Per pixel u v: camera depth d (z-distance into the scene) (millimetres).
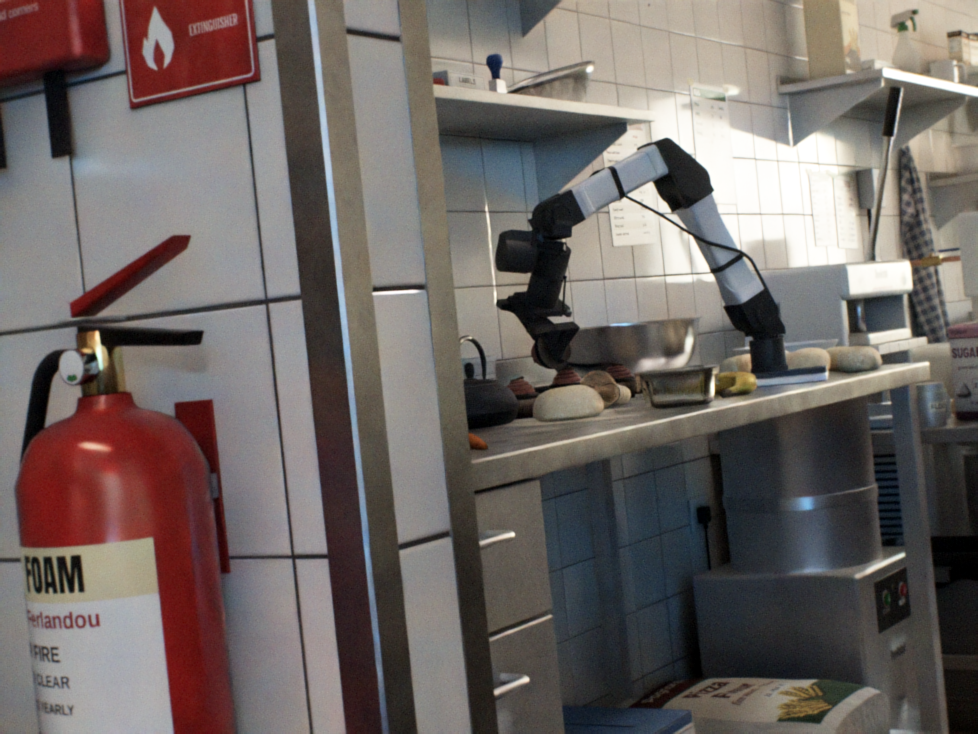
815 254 4794
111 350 1249
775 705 3036
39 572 1208
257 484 1313
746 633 3558
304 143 1260
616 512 3714
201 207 1324
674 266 4040
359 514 1257
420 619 1308
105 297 1243
